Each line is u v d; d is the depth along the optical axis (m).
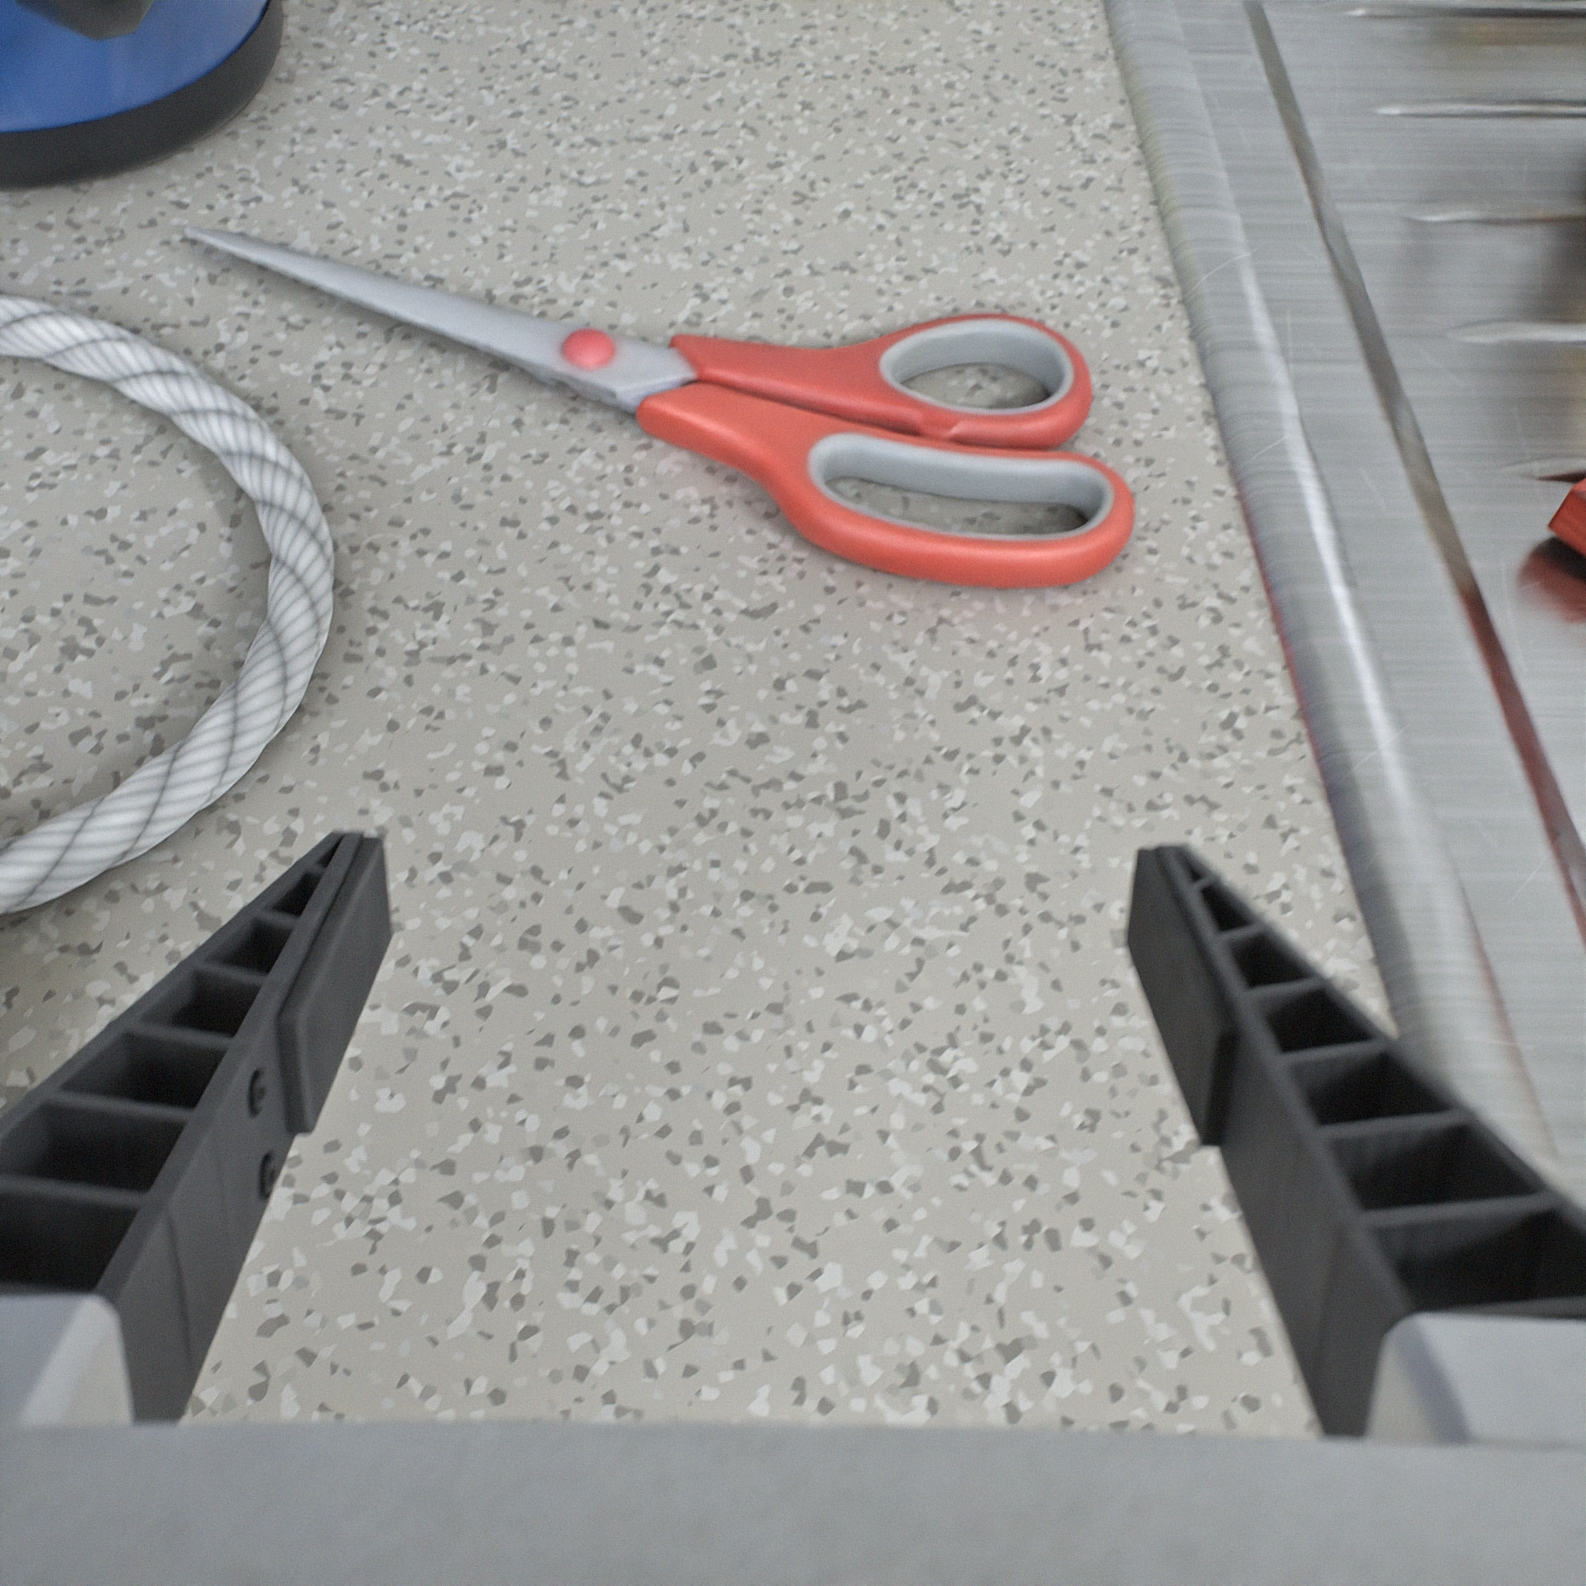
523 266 0.386
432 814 0.297
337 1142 0.260
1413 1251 0.115
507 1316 0.247
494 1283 0.249
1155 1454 0.082
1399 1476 0.081
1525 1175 0.119
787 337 0.379
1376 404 0.376
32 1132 0.123
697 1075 0.271
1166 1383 0.248
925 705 0.320
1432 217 0.427
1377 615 0.339
